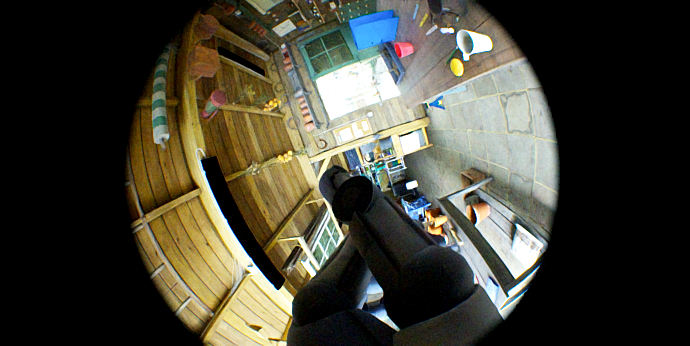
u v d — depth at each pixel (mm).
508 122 699
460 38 235
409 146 2827
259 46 2245
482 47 195
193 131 762
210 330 364
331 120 2957
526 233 439
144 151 419
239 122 1702
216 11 769
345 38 2346
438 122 2204
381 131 2853
